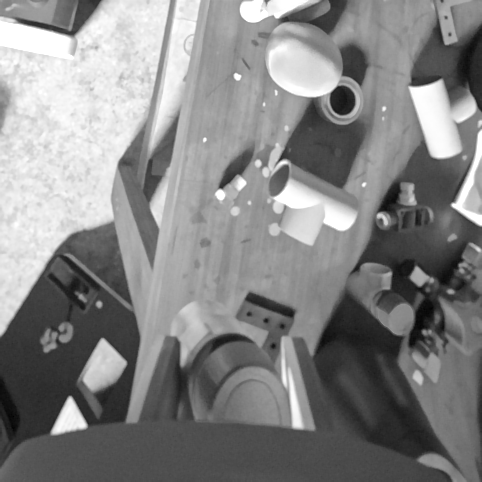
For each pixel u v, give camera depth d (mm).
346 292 437
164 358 139
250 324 401
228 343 146
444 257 475
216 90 418
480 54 499
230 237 408
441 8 499
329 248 436
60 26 963
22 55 1107
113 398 899
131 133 1165
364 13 473
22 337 995
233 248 408
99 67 1158
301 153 437
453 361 464
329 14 461
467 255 463
